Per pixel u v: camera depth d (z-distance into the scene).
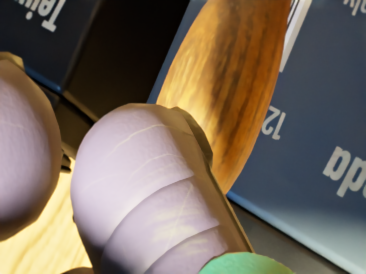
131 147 0.078
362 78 0.395
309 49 0.408
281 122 0.404
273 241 0.393
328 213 0.386
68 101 0.462
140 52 0.494
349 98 0.395
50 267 0.584
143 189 0.076
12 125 0.087
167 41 0.512
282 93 0.408
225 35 0.210
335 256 0.381
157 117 0.080
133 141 0.078
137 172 0.076
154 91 0.434
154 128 0.079
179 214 0.074
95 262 0.079
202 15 0.216
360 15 0.403
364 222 0.379
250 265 0.073
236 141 0.210
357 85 0.395
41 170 0.089
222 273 0.071
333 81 0.400
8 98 0.088
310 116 0.400
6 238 0.091
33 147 0.088
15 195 0.087
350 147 0.390
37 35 0.468
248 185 0.403
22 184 0.087
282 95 0.408
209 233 0.074
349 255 0.378
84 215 0.079
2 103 0.087
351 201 0.384
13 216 0.088
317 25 0.410
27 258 0.593
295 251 0.388
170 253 0.073
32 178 0.088
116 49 0.476
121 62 0.483
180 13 0.514
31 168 0.088
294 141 0.400
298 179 0.395
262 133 0.407
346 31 0.404
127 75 0.491
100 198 0.077
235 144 0.210
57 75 0.455
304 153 0.397
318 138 0.396
